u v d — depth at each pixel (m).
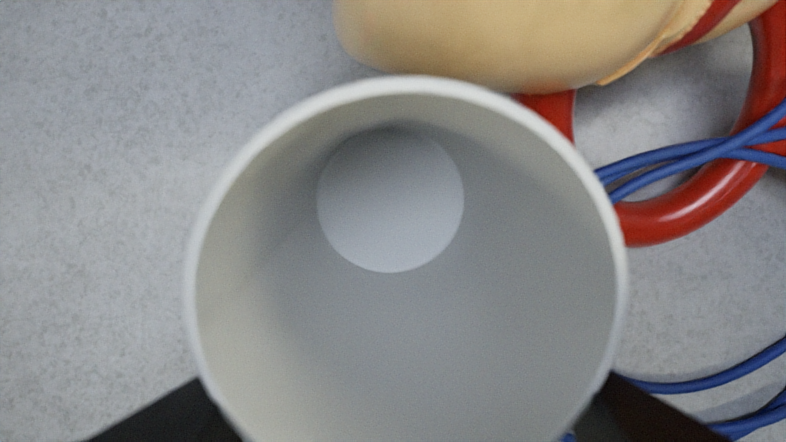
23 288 0.249
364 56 0.174
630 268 0.253
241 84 0.260
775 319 0.251
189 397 0.107
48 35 0.262
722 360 0.249
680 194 0.238
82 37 0.262
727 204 0.234
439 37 0.156
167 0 0.264
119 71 0.260
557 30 0.153
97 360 0.246
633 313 0.250
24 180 0.255
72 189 0.254
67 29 0.262
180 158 0.256
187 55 0.261
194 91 0.260
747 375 0.248
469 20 0.150
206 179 0.255
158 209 0.254
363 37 0.163
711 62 0.263
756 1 0.172
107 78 0.260
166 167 0.256
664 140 0.259
